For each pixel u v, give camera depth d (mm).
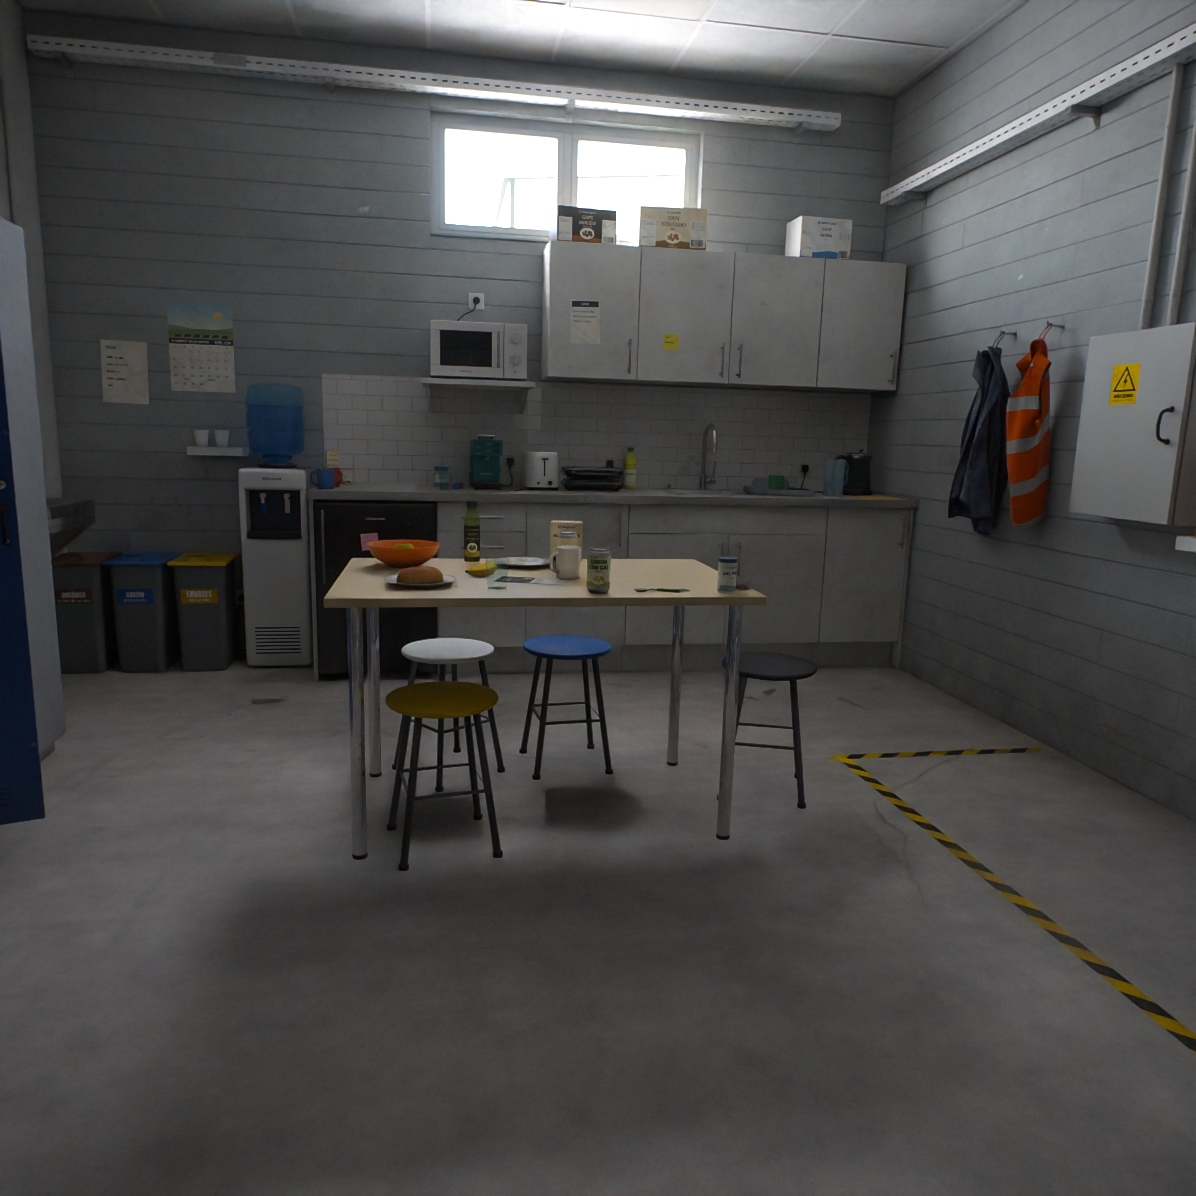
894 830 2763
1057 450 3525
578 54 4340
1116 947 2148
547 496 4210
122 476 4448
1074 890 2419
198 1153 1465
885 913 2273
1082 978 2018
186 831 2621
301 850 2523
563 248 4301
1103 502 3073
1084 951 2123
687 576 2810
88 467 4414
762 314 4527
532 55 4365
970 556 4106
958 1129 1562
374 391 4569
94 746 3285
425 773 3116
